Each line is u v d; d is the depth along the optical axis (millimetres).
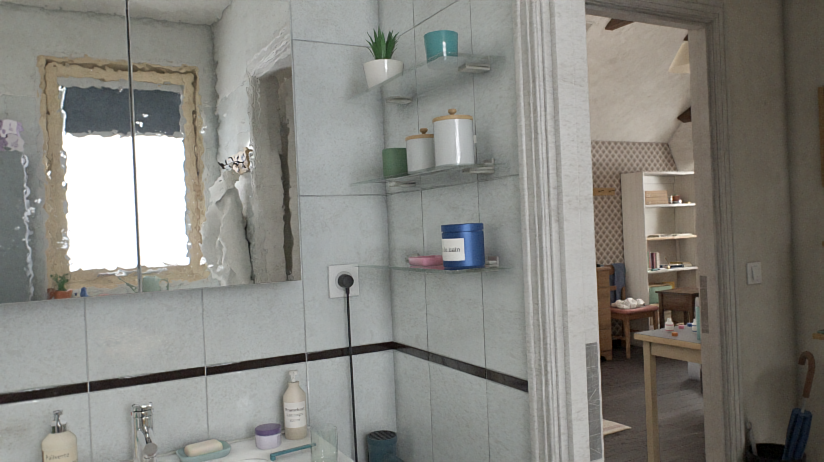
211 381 1574
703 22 2446
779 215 2620
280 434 1545
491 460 1402
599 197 6836
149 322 1511
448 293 1531
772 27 2619
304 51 1697
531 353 1250
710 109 2460
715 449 2488
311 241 1698
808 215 2590
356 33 1767
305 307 1687
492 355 1383
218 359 1582
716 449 2484
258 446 1525
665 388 5118
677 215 7291
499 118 1328
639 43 5718
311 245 1698
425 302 1630
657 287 6794
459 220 1476
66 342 1432
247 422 1613
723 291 2455
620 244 6964
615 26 5353
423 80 1439
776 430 2588
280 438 1544
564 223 1198
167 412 1526
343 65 1748
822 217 2543
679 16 2368
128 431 1487
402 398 1764
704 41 2458
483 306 1405
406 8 1655
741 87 2522
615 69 5922
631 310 6279
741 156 2516
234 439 1597
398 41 1701
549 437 1220
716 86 2445
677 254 7312
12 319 1385
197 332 1561
